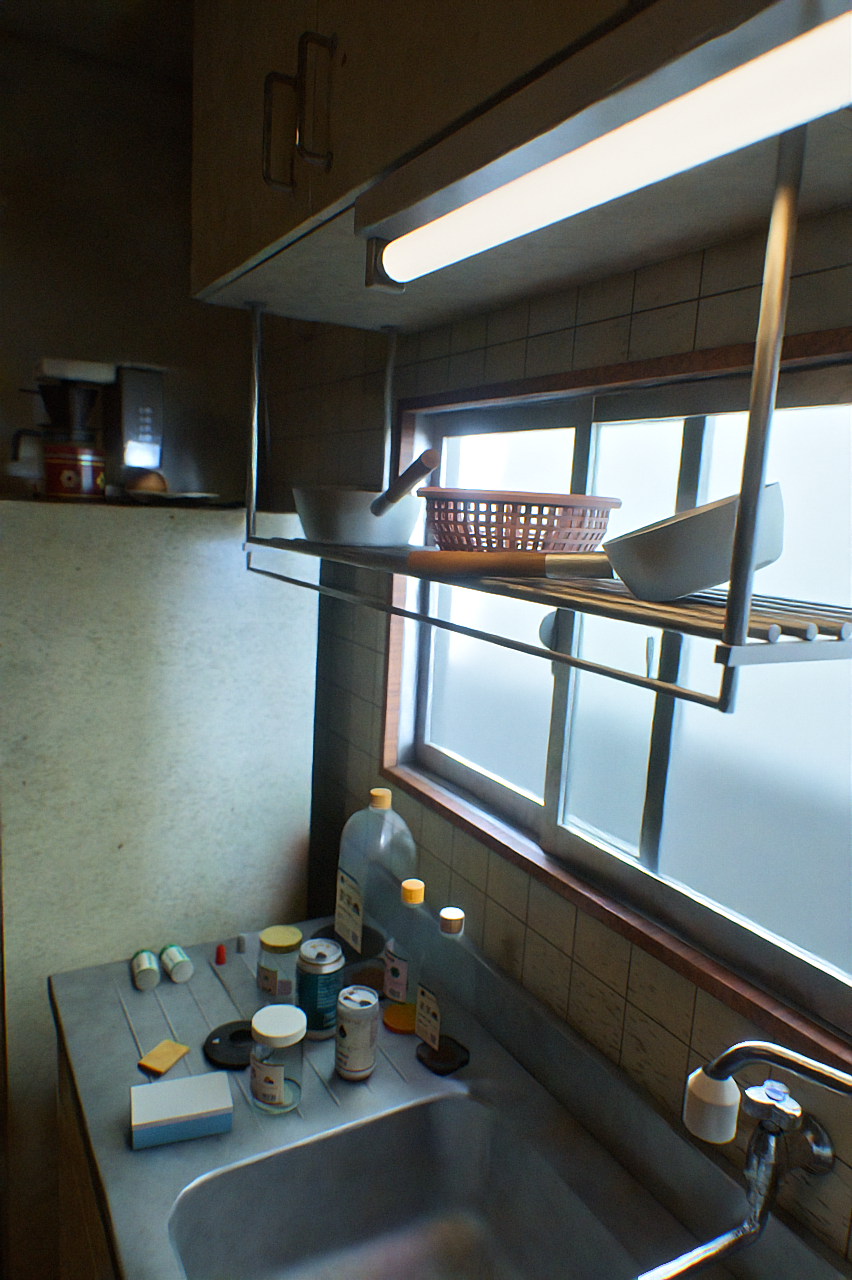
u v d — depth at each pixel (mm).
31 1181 1470
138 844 1466
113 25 1675
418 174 659
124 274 1898
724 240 851
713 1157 892
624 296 987
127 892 1470
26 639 1322
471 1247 1070
